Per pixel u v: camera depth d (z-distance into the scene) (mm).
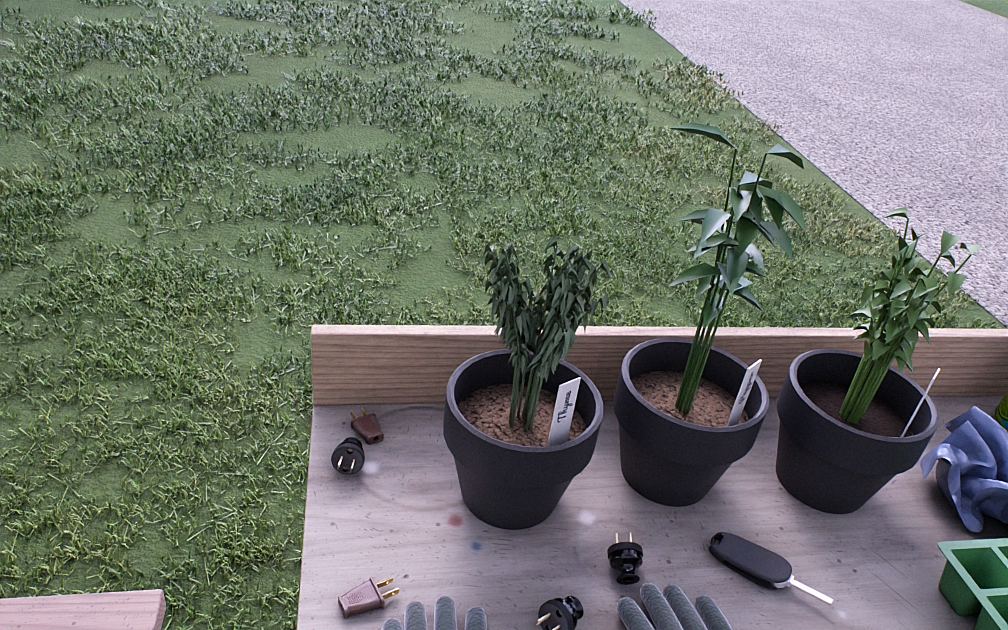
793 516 816
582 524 772
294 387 2205
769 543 780
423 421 870
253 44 4874
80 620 945
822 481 795
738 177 3990
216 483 1874
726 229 675
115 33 4756
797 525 806
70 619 945
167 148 3461
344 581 685
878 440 733
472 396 775
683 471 756
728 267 650
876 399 852
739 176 3956
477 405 761
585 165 3829
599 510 790
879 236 3540
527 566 722
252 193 3146
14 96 3677
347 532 730
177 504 1808
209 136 3547
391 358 850
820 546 785
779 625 700
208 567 1678
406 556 715
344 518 743
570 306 651
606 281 2887
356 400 876
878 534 809
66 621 942
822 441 762
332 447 820
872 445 737
